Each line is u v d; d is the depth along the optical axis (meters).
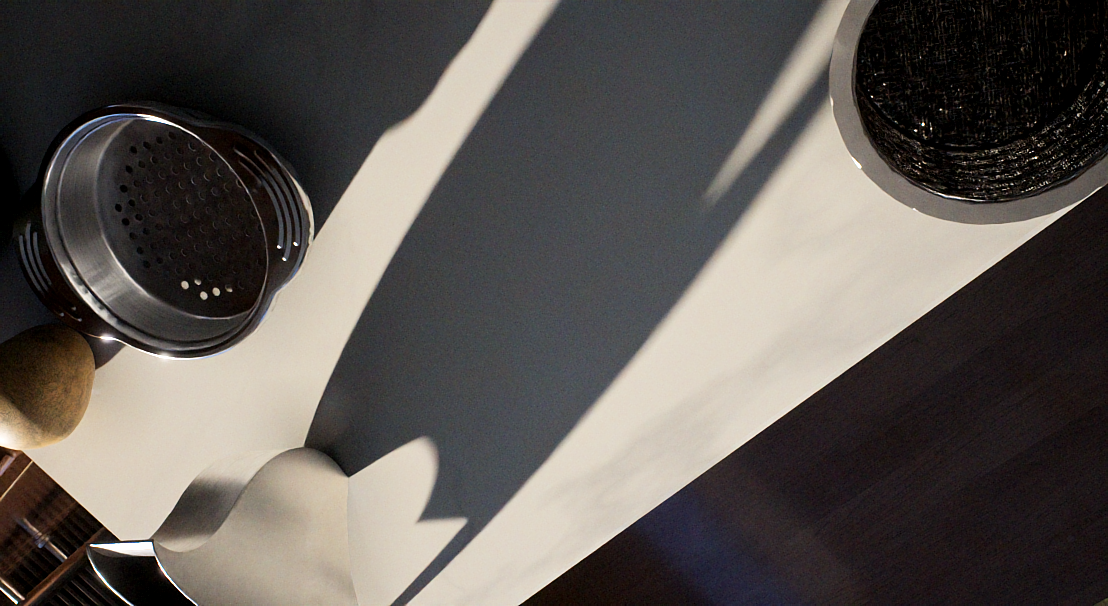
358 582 0.454
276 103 0.376
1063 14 0.297
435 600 0.447
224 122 0.355
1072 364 1.265
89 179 0.400
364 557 0.448
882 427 1.360
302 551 0.396
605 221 0.361
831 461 1.397
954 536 1.393
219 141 0.354
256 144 0.351
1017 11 0.300
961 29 0.306
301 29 0.362
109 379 0.446
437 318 0.393
